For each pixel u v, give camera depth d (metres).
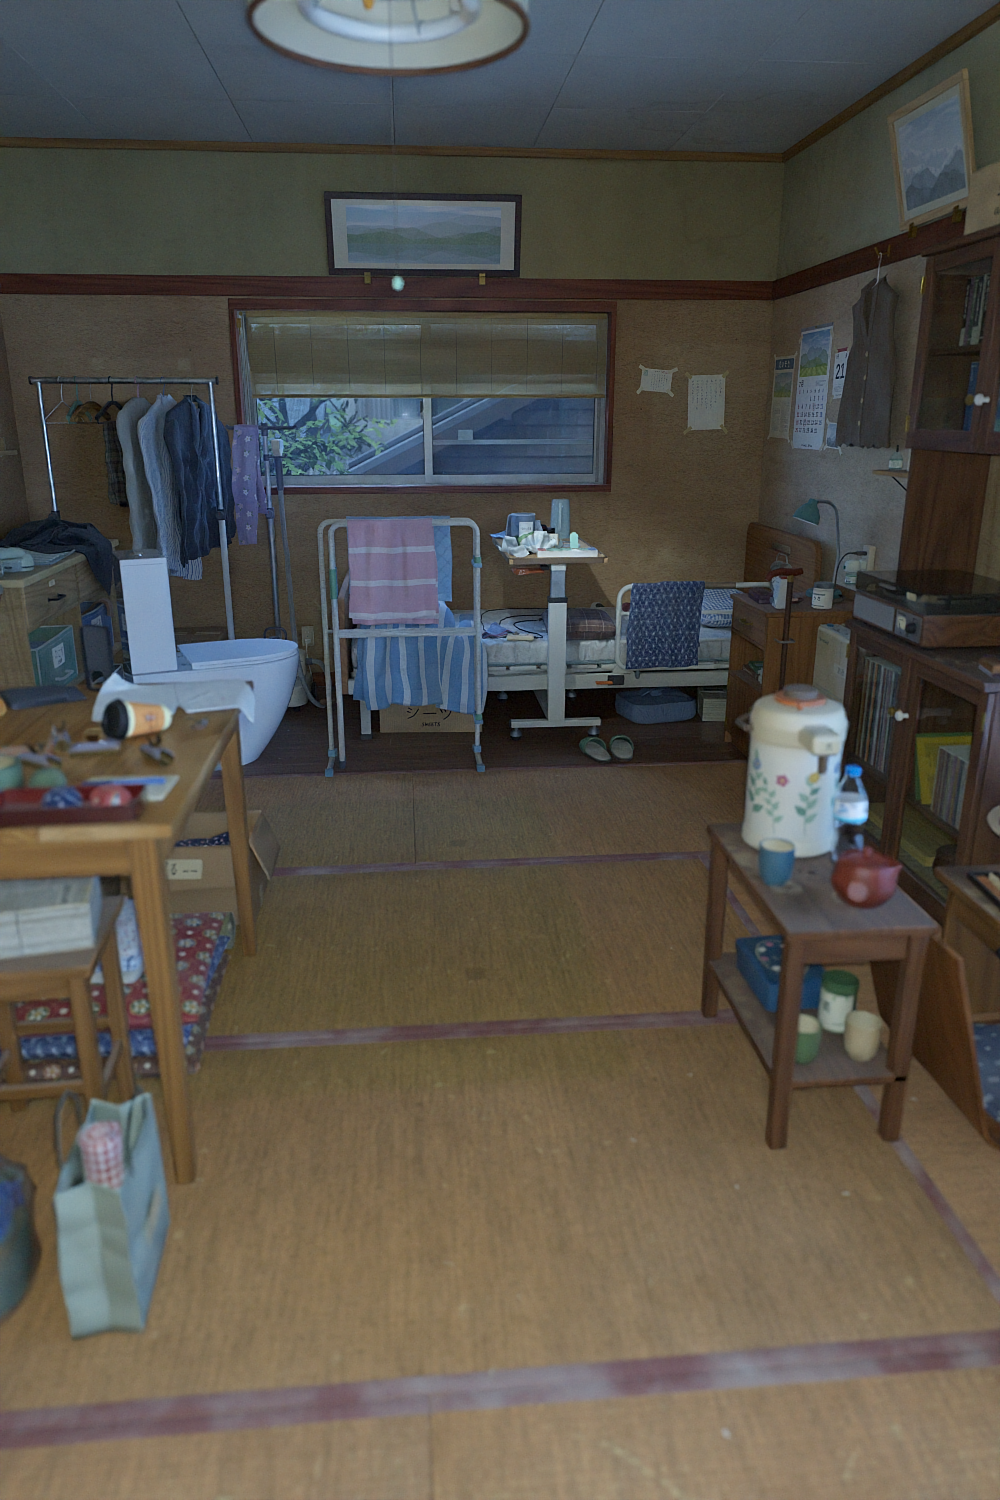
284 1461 1.320
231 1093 2.039
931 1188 1.783
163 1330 1.510
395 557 3.679
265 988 2.416
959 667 2.519
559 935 2.657
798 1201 1.755
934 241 3.290
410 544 3.668
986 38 3.007
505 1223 1.710
